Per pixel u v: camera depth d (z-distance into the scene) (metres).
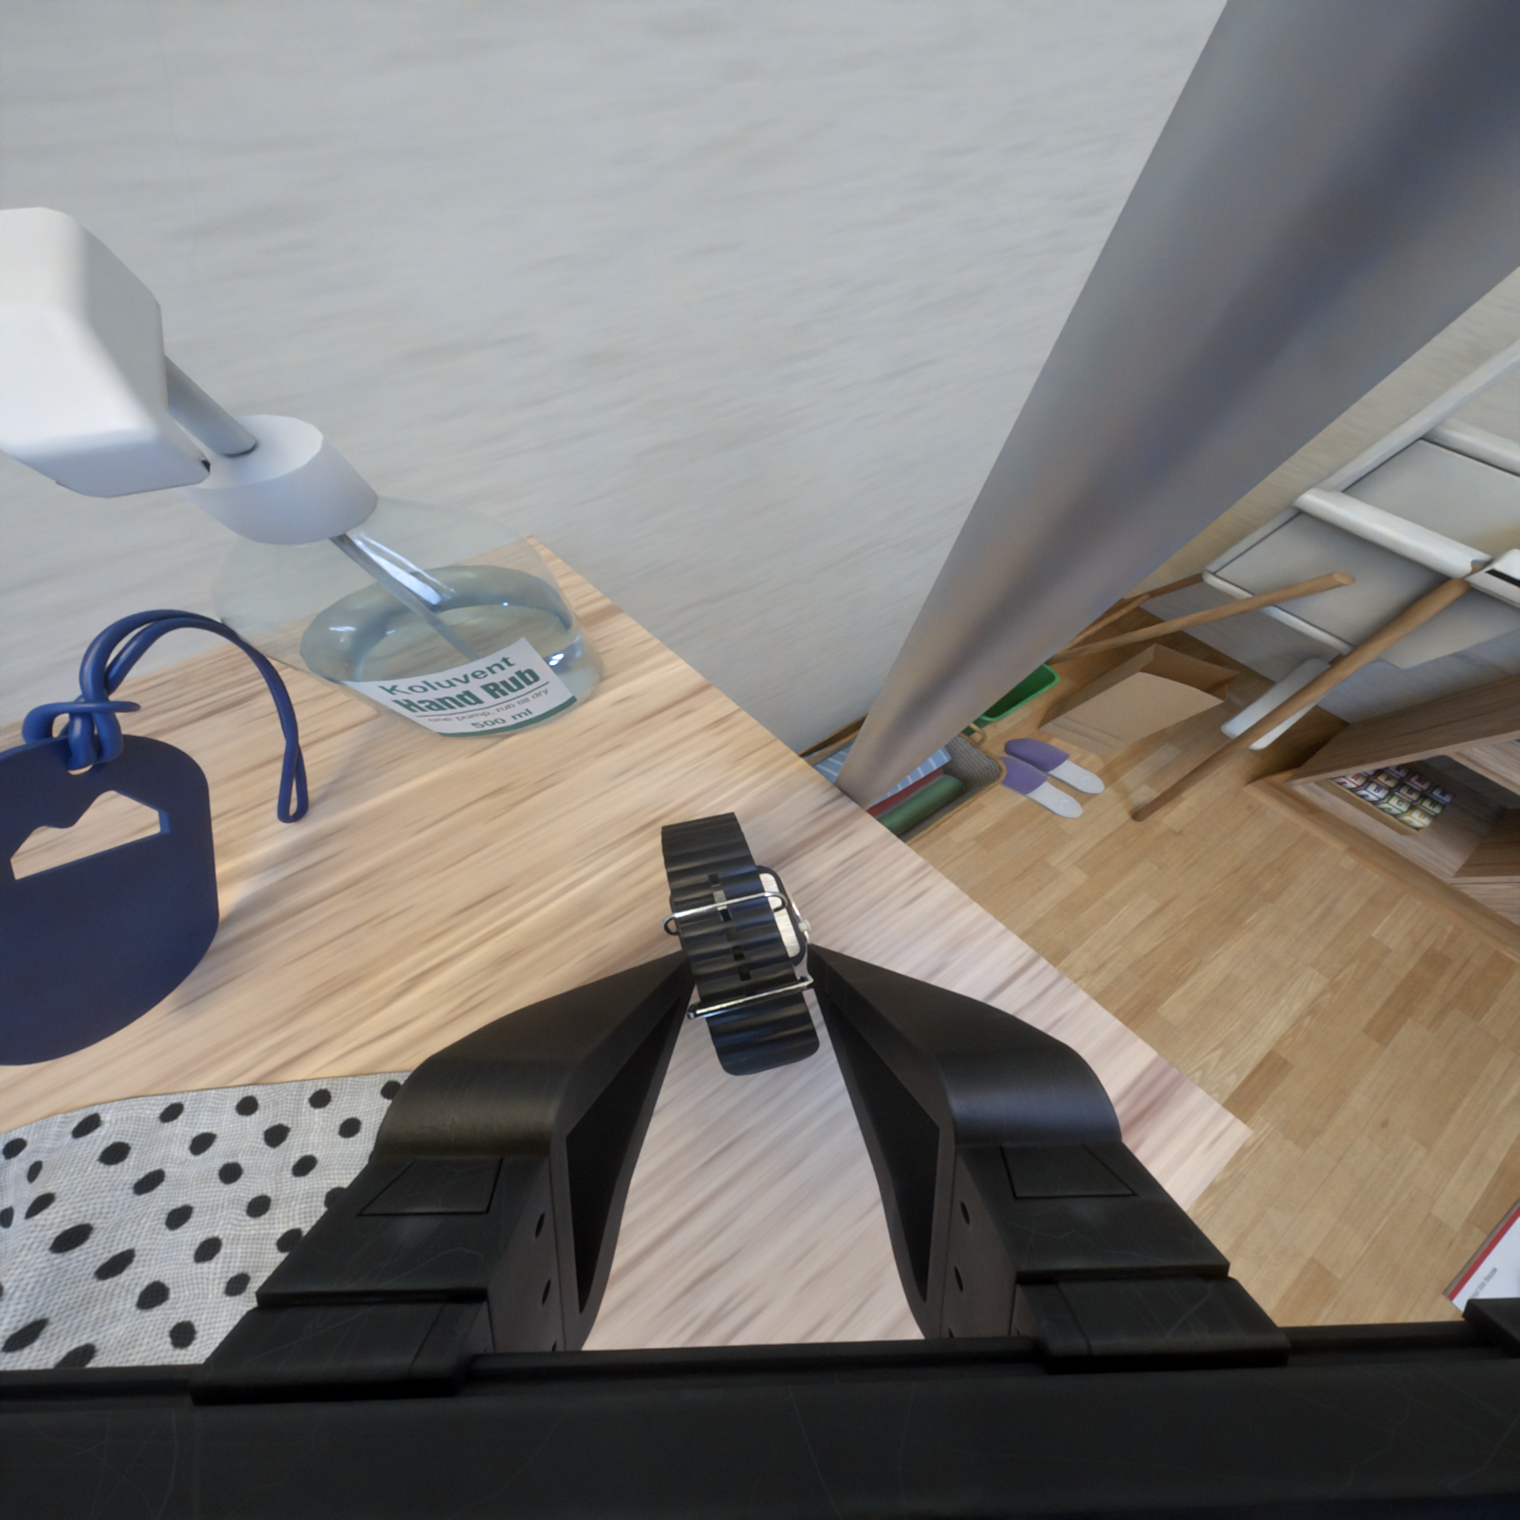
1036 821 1.129
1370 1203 0.828
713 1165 0.132
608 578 0.300
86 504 0.150
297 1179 0.128
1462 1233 0.814
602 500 0.250
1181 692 0.930
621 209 0.160
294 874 0.165
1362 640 0.674
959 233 0.234
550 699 0.176
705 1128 0.136
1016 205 0.238
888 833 0.177
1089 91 0.211
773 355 0.234
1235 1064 0.916
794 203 0.186
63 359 0.059
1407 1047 0.938
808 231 0.197
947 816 0.916
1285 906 1.056
